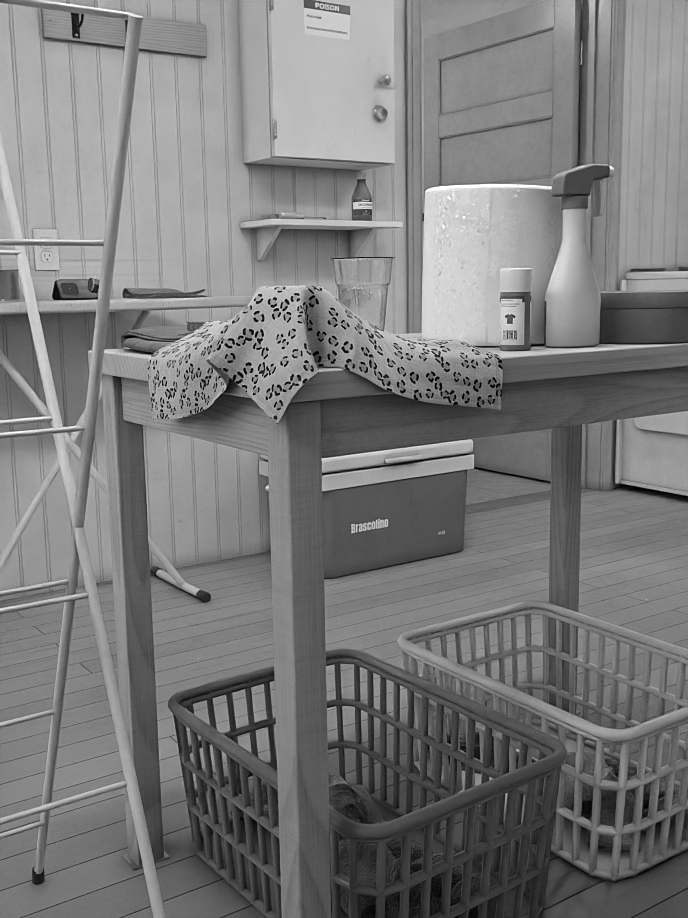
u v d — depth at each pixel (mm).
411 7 3518
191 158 3150
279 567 1131
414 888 1407
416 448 3251
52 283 2958
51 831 1714
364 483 3152
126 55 974
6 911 1497
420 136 3617
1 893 1541
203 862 1613
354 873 1251
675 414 4097
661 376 1437
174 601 2953
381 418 1170
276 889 1422
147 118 3055
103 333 1117
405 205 3627
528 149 4465
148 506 3217
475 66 4672
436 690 1641
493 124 4606
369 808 1639
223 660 2480
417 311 3700
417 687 1679
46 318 2961
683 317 1413
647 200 4330
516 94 4487
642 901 1493
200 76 3133
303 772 1156
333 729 2085
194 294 2904
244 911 1485
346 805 1630
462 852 1328
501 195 1361
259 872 1574
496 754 1690
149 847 1175
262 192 3302
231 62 3184
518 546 3495
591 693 2243
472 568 3237
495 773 1541
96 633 1219
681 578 3090
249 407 1175
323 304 1112
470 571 3204
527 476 4675
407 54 3535
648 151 4295
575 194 1343
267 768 1378
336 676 1819
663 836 1579
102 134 2985
